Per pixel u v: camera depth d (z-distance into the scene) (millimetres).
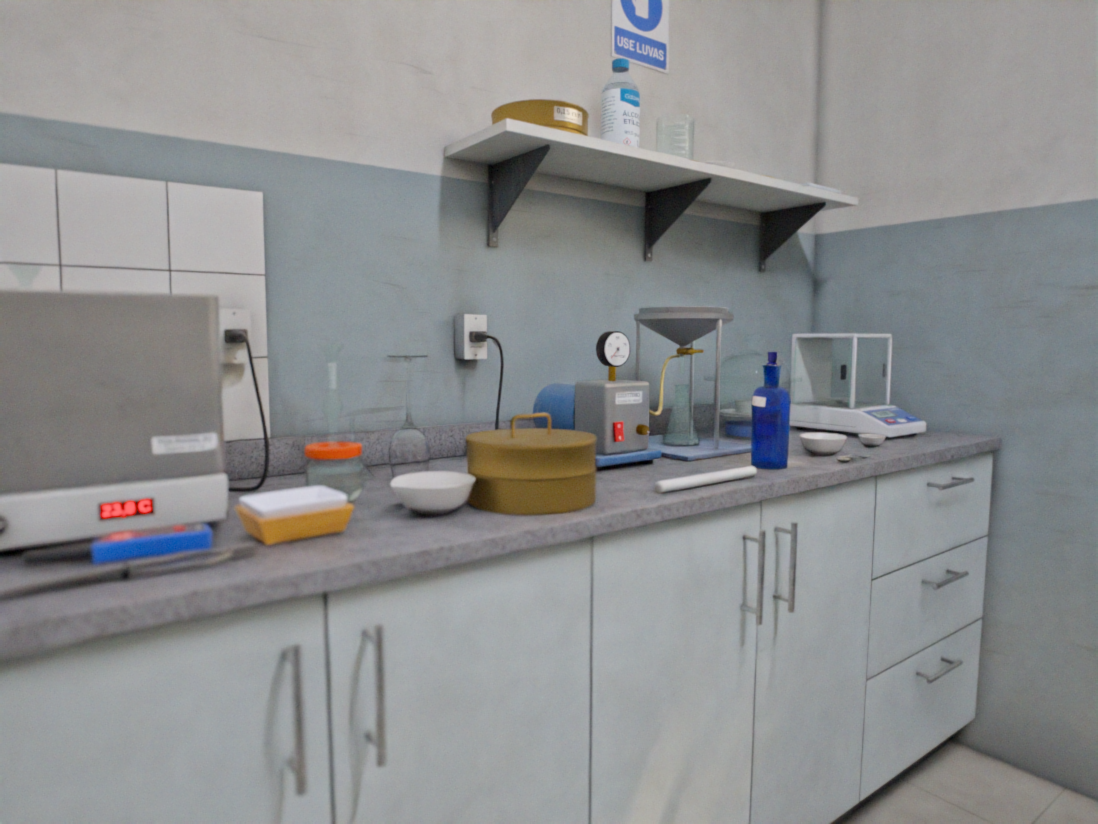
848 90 2181
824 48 2237
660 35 1837
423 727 901
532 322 1666
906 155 2050
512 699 982
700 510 1156
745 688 1297
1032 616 1845
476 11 1519
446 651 913
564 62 1666
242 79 1254
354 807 852
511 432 1093
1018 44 1798
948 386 1991
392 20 1410
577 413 1435
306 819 817
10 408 793
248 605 742
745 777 1319
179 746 729
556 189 1679
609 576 1074
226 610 729
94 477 847
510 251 1615
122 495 866
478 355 1533
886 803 1750
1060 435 1774
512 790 994
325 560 813
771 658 1338
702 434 1920
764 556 1228
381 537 909
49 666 656
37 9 1070
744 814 1326
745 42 2039
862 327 2190
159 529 850
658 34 1833
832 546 1435
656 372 1919
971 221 1918
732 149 2037
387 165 1427
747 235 2103
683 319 1526
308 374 1364
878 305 2144
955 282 1961
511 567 965
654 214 1834
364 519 1001
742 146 2062
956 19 1915
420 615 887
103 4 1121
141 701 705
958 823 1670
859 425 1856
